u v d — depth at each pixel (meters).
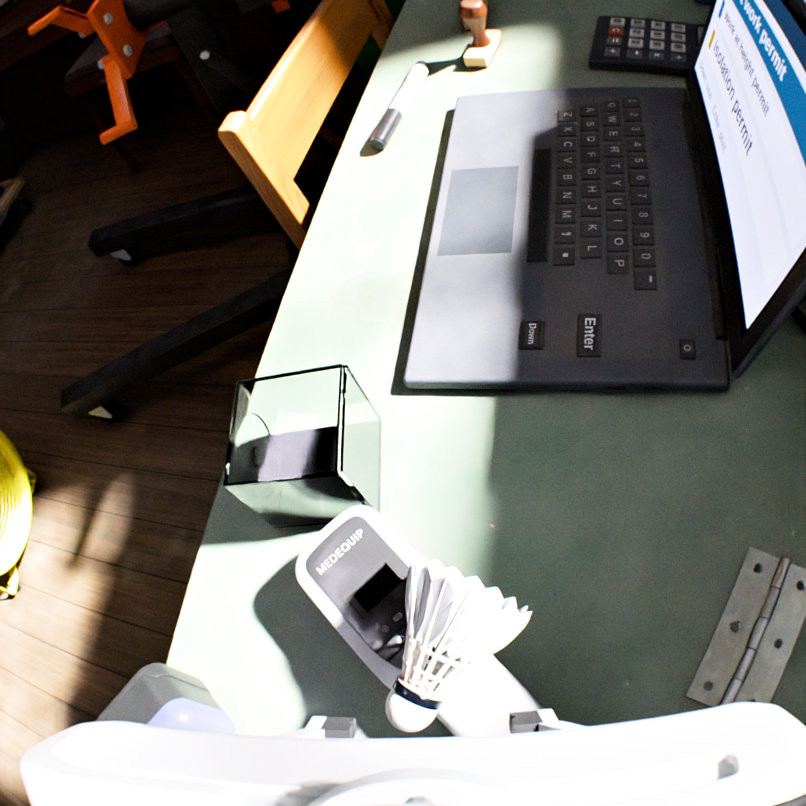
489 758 0.154
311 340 0.563
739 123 0.431
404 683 0.330
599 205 0.529
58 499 1.570
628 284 0.488
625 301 0.482
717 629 0.371
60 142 2.532
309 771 0.149
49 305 1.958
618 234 0.510
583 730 0.167
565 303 0.495
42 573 1.477
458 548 0.445
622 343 0.467
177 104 2.333
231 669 0.445
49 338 1.878
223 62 1.136
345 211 0.627
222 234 1.854
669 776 0.133
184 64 1.721
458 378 0.490
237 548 0.489
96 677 1.308
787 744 0.126
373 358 0.537
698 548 0.400
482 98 0.636
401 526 0.464
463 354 0.498
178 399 1.606
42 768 0.112
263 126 0.632
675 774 0.133
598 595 0.405
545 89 0.621
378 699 0.411
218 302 1.725
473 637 0.316
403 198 0.615
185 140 2.174
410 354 0.511
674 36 0.620
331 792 0.118
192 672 0.451
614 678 0.378
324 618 0.446
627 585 0.403
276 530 0.488
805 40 0.300
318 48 0.699
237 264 1.774
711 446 0.429
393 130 0.655
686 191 0.515
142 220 1.761
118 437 1.605
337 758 0.158
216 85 1.182
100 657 1.329
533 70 0.663
